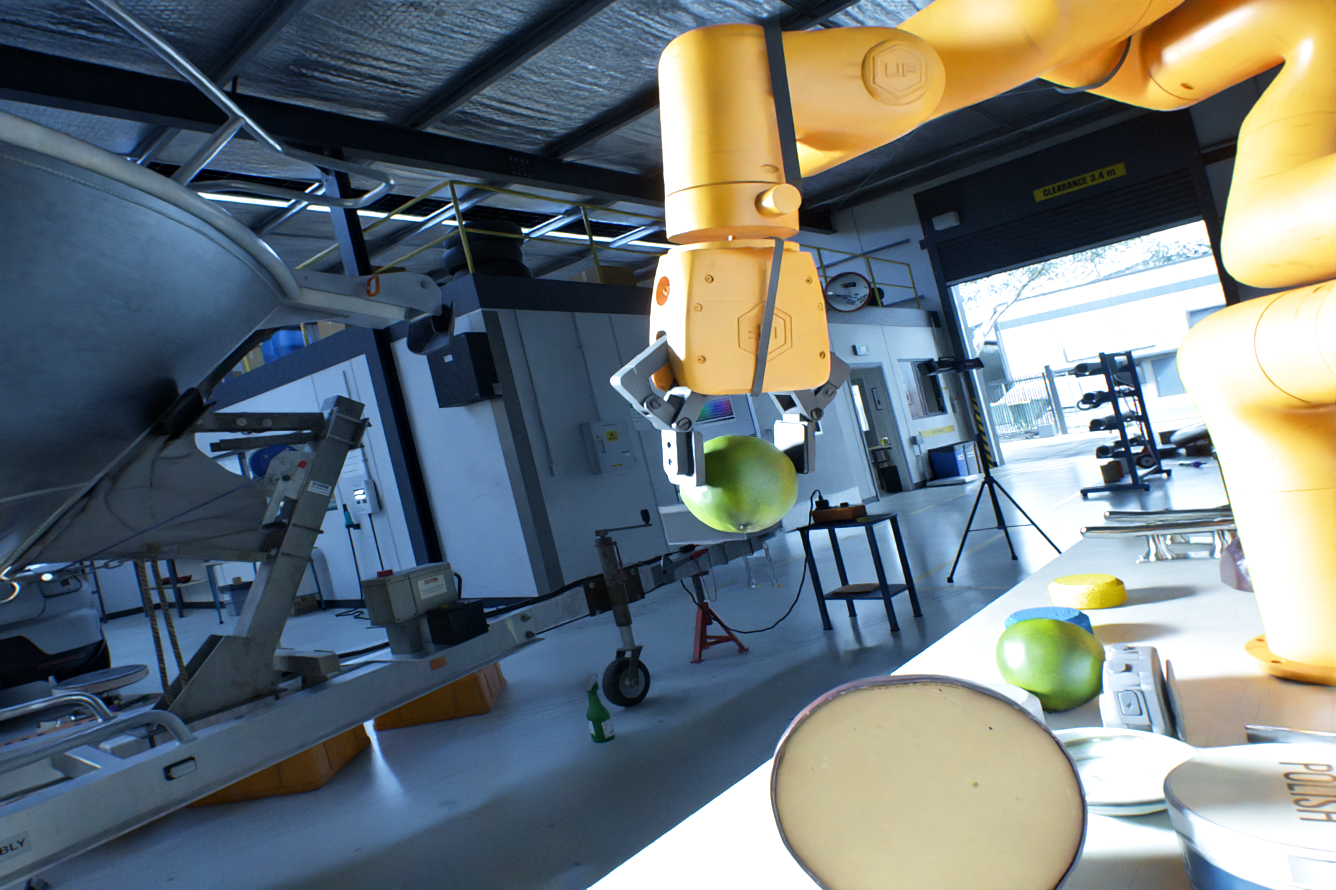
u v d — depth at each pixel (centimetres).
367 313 275.7
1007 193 1150.0
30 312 159.4
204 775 193.8
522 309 621.9
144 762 180.2
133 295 182.4
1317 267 53.9
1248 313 54.4
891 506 908.0
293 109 660.2
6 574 208.6
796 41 43.7
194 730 214.6
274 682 230.5
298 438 252.6
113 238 167.2
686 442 47.1
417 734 329.3
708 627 441.1
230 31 561.6
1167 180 1032.3
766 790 50.7
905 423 1087.9
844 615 417.9
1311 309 49.5
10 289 152.8
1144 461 868.7
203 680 218.0
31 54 526.6
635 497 672.4
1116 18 51.1
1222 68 59.5
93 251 164.7
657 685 344.6
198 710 215.6
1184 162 1015.4
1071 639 54.5
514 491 597.1
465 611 251.9
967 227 1190.6
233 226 192.5
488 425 605.6
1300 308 50.3
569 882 190.9
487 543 626.1
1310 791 31.8
